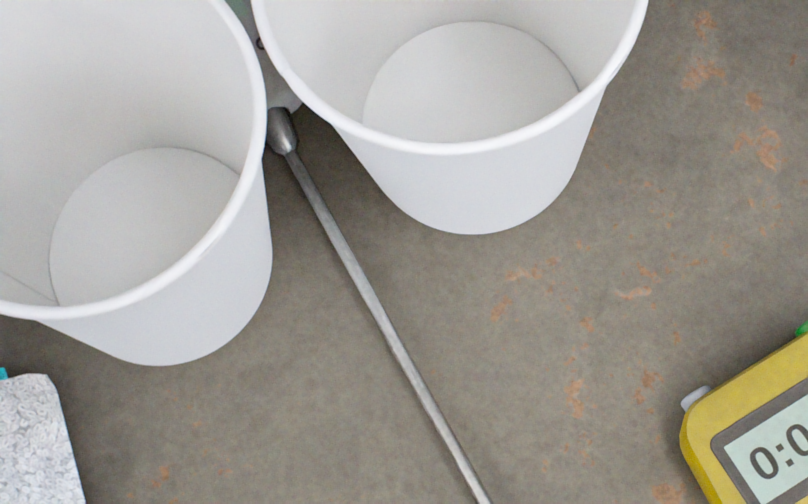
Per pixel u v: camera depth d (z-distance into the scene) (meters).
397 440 0.520
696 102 0.545
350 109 0.521
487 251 0.533
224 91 0.478
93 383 0.523
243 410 0.521
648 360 0.526
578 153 0.510
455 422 0.521
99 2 0.457
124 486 0.516
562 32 0.526
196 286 0.447
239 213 0.437
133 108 0.509
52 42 0.469
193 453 0.518
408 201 0.507
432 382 0.524
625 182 0.539
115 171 0.529
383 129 0.533
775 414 0.503
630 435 0.521
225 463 0.518
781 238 0.536
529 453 0.520
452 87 0.537
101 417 0.520
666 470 0.519
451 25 0.541
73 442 0.518
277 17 0.445
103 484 0.516
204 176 0.529
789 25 0.552
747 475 0.499
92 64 0.484
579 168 0.540
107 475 0.516
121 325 0.448
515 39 0.540
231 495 0.516
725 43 0.550
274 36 0.431
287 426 0.520
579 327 0.528
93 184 0.528
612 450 0.520
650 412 0.523
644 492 0.517
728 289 0.532
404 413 0.522
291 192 0.537
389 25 0.527
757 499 0.498
